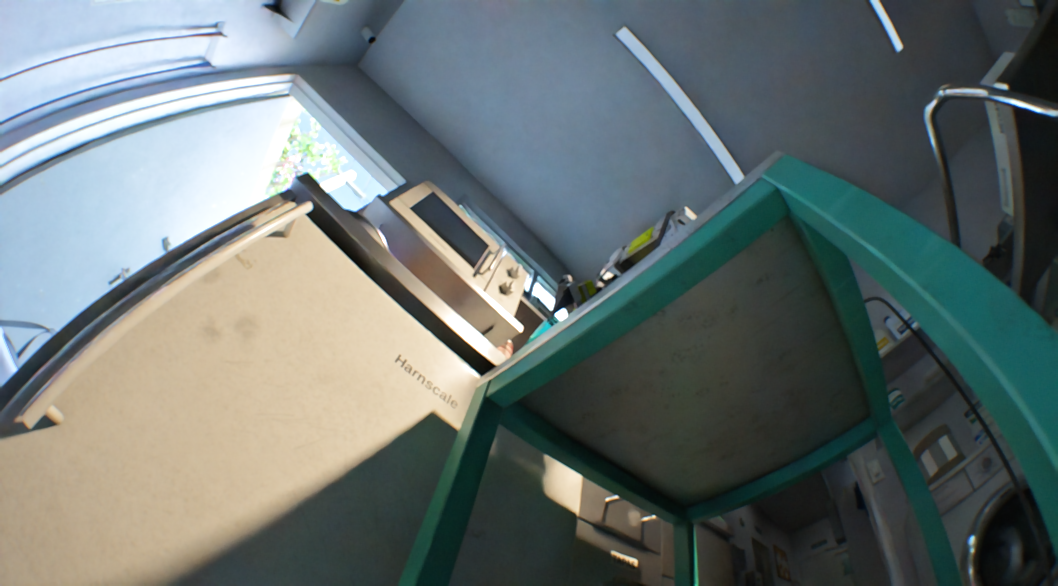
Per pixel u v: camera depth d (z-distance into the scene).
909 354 1.079
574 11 1.653
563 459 0.372
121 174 0.731
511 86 1.942
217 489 0.157
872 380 0.246
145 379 0.153
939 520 0.129
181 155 1.031
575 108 1.946
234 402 0.207
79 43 0.278
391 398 0.325
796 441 0.339
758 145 1.807
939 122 1.249
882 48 1.209
